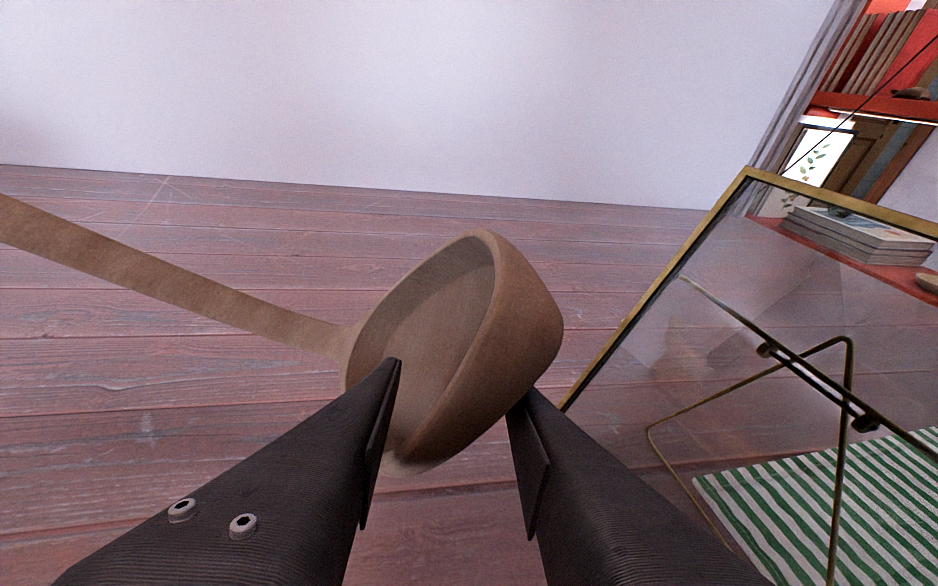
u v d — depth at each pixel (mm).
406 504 191
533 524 67
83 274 322
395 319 142
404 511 188
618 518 51
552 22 526
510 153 623
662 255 521
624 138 642
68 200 440
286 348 275
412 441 76
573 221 598
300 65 505
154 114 508
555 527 58
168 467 192
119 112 500
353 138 568
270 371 255
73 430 202
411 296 139
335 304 329
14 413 207
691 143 669
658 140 655
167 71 484
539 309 72
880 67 1120
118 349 255
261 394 238
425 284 135
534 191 670
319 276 365
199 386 237
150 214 435
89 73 472
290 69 505
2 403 211
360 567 165
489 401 72
